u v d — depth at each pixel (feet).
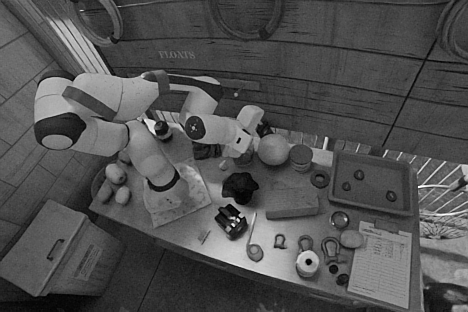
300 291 4.488
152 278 5.770
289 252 2.958
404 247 2.713
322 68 2.624
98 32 3.206
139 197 3.730
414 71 2.211
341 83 2.693
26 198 4.789
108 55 3.566
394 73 2.320
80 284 4.838
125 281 5.782
